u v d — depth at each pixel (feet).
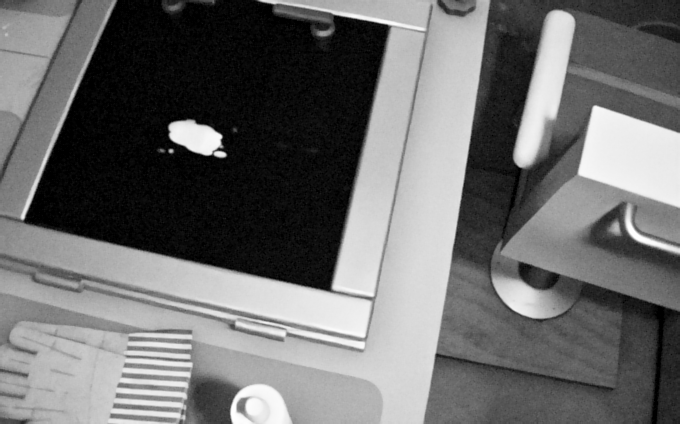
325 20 3.044
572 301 5.460
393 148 2.933
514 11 6.676
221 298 2.672
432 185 3.039
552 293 5.452
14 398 2.555
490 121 6.191
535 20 6.642
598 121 2.276
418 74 3.085
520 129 2.934
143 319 2.785
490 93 6.304
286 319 2.649
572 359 5.312
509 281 5.494
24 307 2.788
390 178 2.880
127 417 2.534
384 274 2.881
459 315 5.433
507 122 6.192
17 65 3.240
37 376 2.573
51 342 2.629
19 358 2.601
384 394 2.695
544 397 5.274
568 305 5.446
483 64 6.423
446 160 3.087
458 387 5.296
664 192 2.208
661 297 3.309
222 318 2.728
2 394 2.611
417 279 2.876
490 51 6.482
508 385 5.307
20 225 2.766
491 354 5.319
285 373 2.717
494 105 6.256
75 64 3.067
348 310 2.665
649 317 5.530
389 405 2.679
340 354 2.751
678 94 3.695
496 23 6.612
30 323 2.713
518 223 3.241
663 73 3.744
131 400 2.561
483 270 5.577
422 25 3.181
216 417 2.645
